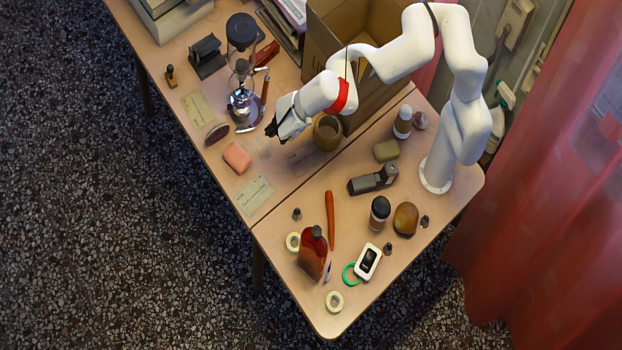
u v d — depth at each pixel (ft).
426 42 5.043
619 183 6.458
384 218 6.160
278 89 7.085
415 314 8.735
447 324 8.716
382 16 7.169
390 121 7.058
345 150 6.827
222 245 8.886
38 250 8.530
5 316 8.056
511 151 6.860
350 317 6.018
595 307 6.428
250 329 8.400
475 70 5.079
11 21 10.254
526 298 8.057
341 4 6.768
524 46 6.693
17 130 9.332
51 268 8.440
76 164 9.189
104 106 9.685
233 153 6.558
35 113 9.499
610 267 5.933
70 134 9.402
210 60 7.113
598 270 6.129
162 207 9.040
